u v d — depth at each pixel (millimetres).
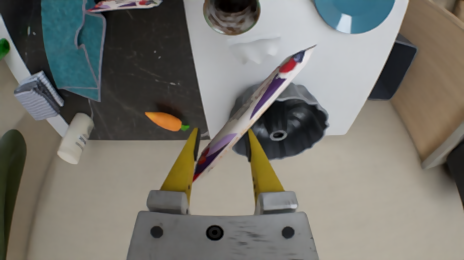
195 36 369
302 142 544
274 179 118
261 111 142
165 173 609
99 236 456
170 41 371
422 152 568
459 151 379
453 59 362
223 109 541
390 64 695
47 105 412
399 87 714
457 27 299
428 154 530
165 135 629
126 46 369
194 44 383
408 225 424
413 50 531
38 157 551
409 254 359
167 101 507
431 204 445
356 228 460
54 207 493
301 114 546
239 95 500
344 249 426
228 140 145
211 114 556
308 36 366
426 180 512
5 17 205
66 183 564
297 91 397
